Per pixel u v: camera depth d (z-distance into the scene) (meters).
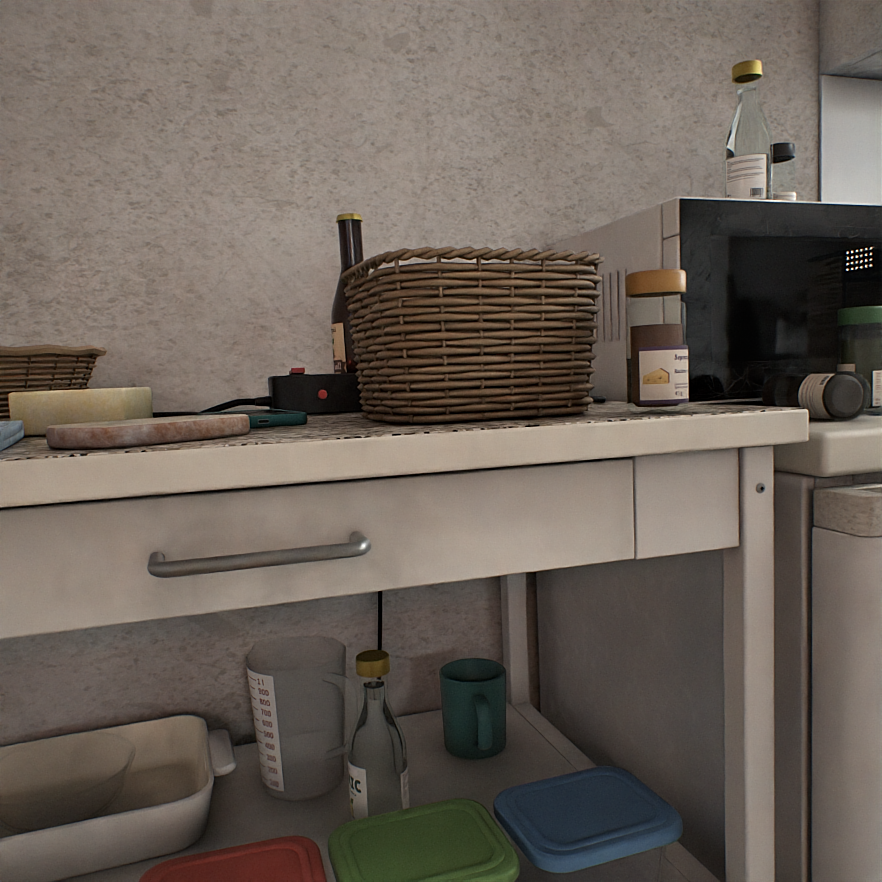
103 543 0.444
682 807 0.792
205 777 0.806
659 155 1.160
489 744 0.870
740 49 1.190
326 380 0.796
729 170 0.926
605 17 1.116
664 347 0.552
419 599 1.093
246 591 0.471
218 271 0.977
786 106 1.224
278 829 0.784
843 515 0.569
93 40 0.915
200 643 1.003
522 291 0.558
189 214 0.962
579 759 0.900
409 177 1.044
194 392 0.979
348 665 1.067
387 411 0.584
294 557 0.442
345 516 0.486
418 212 1.052
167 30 0.939
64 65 0.907
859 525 0.557
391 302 0.550
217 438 0.502
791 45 1.219
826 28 1.217
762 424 0.557
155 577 0.454
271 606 1.028
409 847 0.624
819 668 0.601
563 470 0.531
